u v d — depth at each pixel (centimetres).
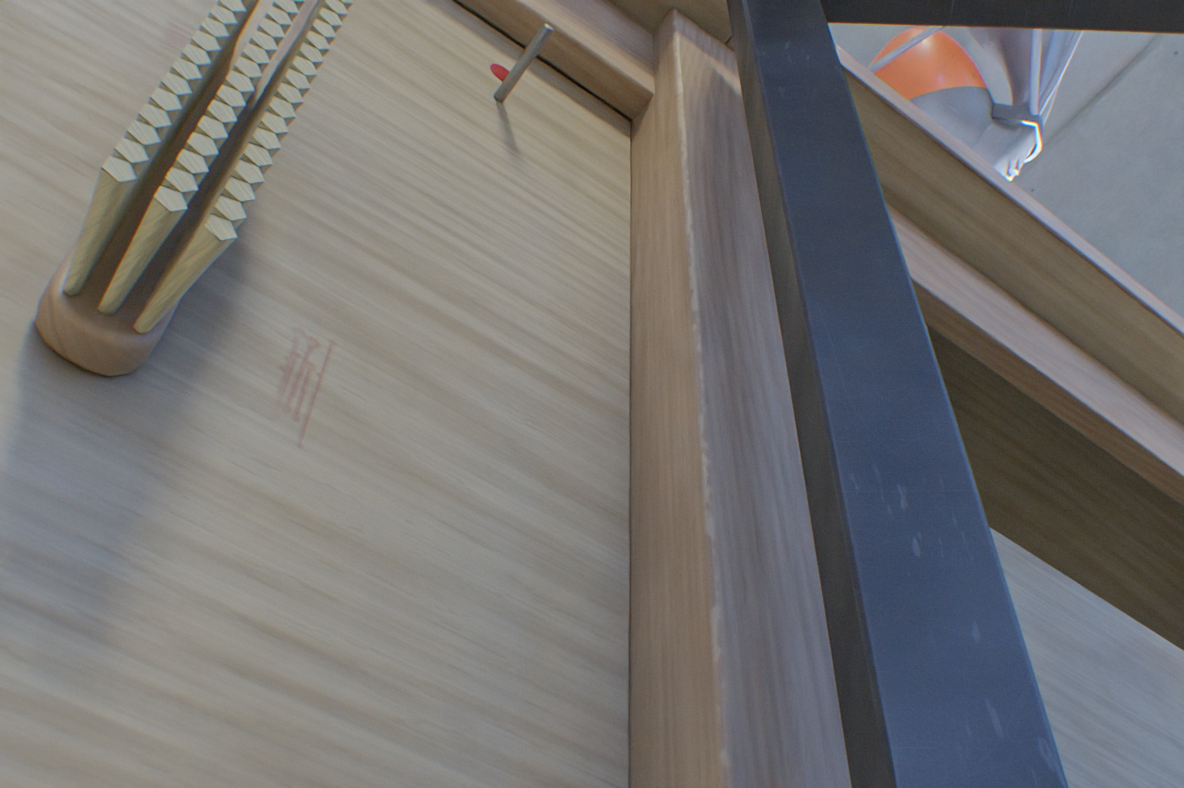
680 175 58.5
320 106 50.1
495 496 40.9
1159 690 63.6
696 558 39.5
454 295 47.1
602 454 46.3
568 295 52.5
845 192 46.0
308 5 50.4
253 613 31.8
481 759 33.3
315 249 43.6
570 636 38.7
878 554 31.4
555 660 37.5
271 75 44.6
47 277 34.9
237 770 28.5
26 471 30.2
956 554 31.5
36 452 30.8
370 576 35.1
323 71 52.1
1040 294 86.7
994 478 97.0
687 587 39.1
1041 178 314.5
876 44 294.1
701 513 40.7
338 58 53.7
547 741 35.2
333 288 42.8
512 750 34.1
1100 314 87.6
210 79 40.9
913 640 29.2
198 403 35.4
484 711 34.5
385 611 34.6
